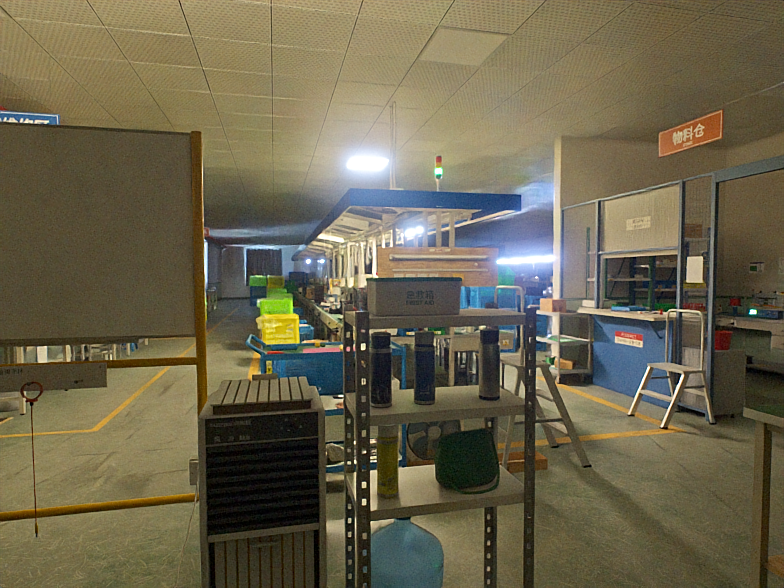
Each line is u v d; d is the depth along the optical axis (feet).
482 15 11.551
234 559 4.503
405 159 25.779
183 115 18.631
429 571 7.132
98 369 5.843
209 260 76.630
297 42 12.852
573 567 7.218
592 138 21.870
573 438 10.860
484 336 5.169
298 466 4.809
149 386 19.253
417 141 22.341
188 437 13.121
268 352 9.362
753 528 6.378
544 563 7.321
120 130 5.918
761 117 19.104
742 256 22.855
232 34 12.416
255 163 26.572
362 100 17.108
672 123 19.821
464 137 21.722
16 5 11.058
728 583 6.831
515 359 11.215
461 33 12.341
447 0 10.917
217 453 4.746
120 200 5.952
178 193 6.100
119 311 6.005
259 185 32.987
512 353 27.121
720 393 14.460
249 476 4.436
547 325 42.304
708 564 7.281
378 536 8.096
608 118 19.162
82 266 5.889
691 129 14.386
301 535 4.637
